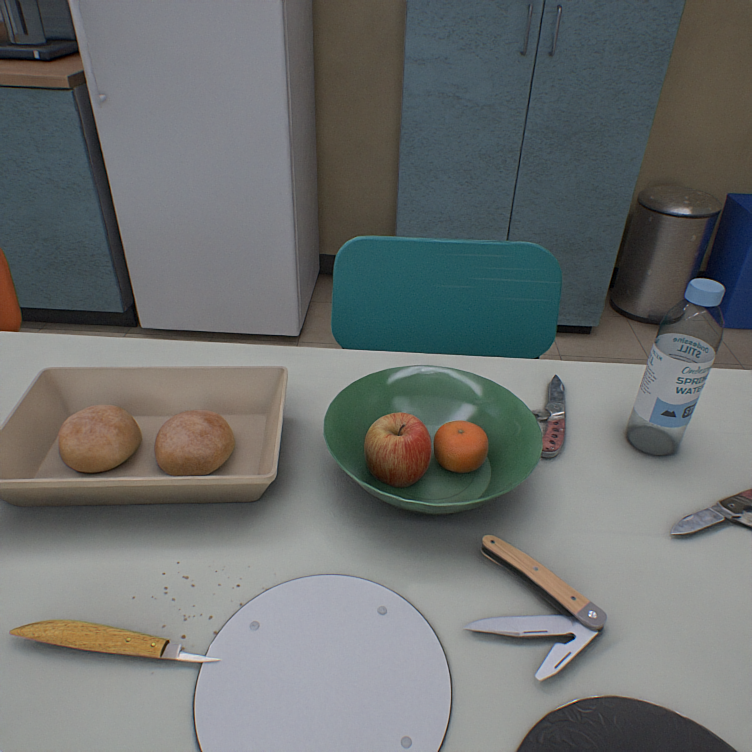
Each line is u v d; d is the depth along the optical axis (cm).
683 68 232.7
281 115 189.8
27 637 53.5
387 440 66.2
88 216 212.4
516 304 107.0
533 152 206.2
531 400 85.1
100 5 176.3
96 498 65.5
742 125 242.6
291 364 90.8
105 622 56.1
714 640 56.2
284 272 219.2
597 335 248.4
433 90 197.4
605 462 75.1
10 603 57.5
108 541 63.5
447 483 70.1
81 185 206.4
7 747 47.5
